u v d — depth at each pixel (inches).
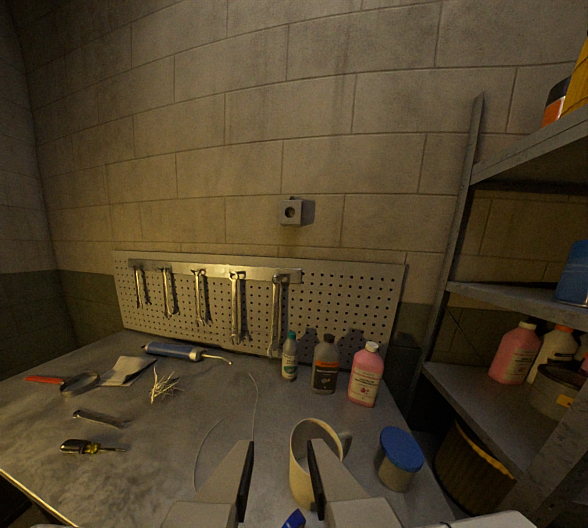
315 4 17.60
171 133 24.82
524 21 14.28
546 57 14.53
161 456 13.84
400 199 20.73
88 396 18.76
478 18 14.96
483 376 20.69
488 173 15.38
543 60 14.63
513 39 14.76
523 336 17.77
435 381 20.47
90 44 24.15
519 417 14.53
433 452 23.50
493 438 12.80
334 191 22.13
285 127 21.56
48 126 29.69
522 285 19.70
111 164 28.30
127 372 22.99
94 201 30.94
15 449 12.16
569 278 10.60
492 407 15.91
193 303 29.90
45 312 36.29
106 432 15.11
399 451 12.21
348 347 25.65
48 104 28.57
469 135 17.45
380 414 19.31
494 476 14.94
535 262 18.84
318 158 21.63
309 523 10.42
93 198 30.84
